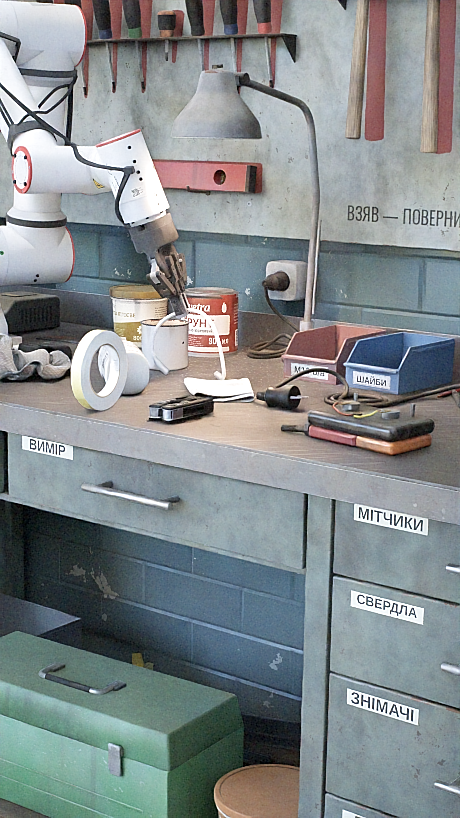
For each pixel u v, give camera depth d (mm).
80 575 3054
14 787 2364
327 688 1863
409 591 1767
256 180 2558
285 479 1785
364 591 1796
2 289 3054
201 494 1943
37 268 2639
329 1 2404
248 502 1893
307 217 2502
